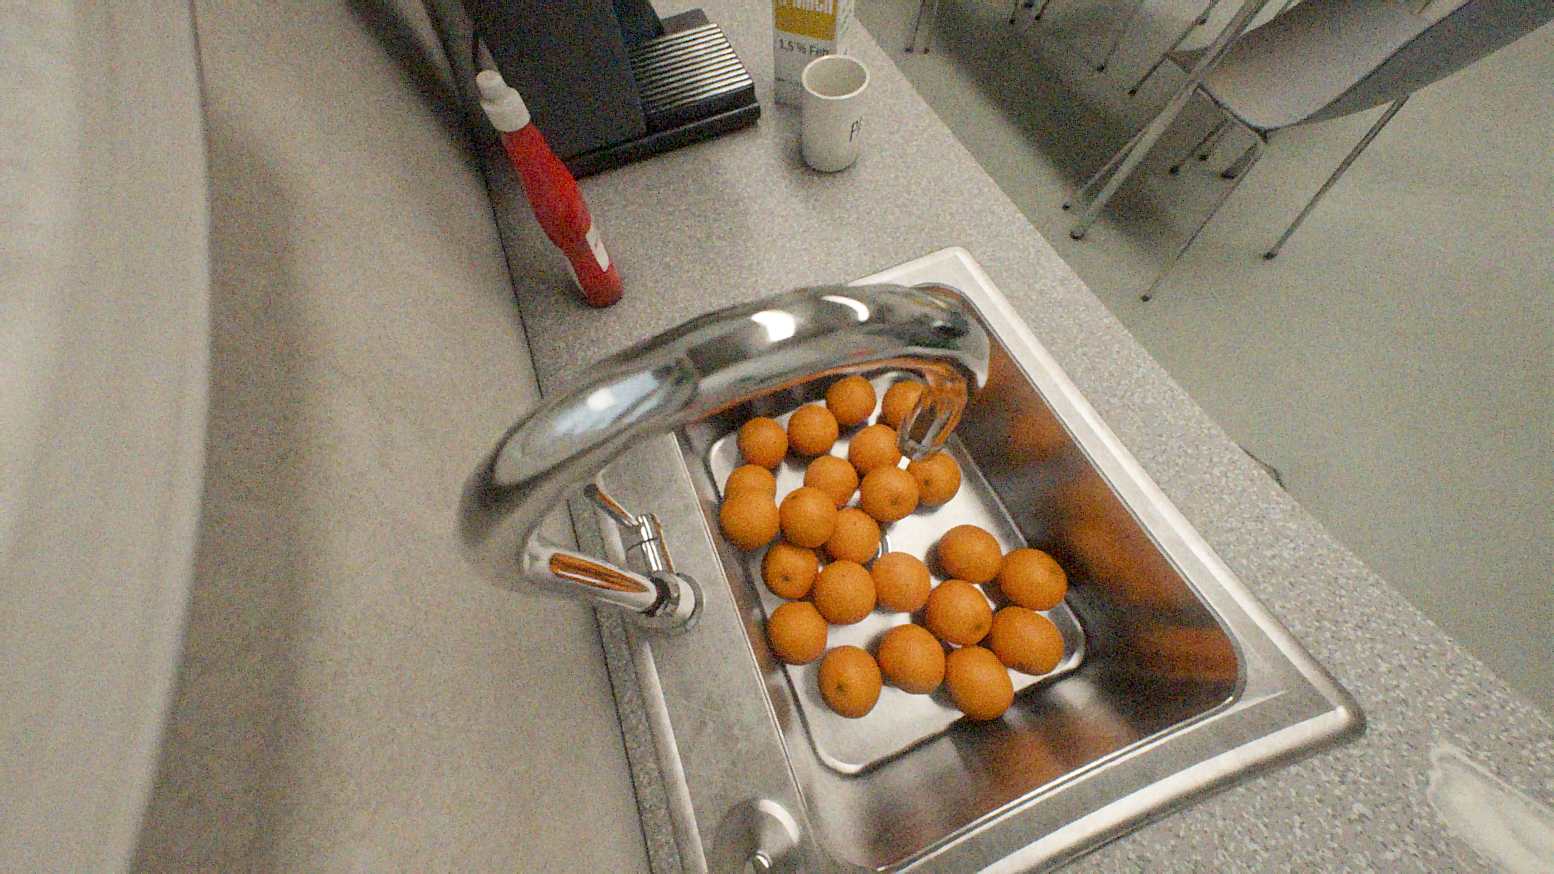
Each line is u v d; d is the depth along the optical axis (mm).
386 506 233
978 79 2114
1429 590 1247
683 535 447
